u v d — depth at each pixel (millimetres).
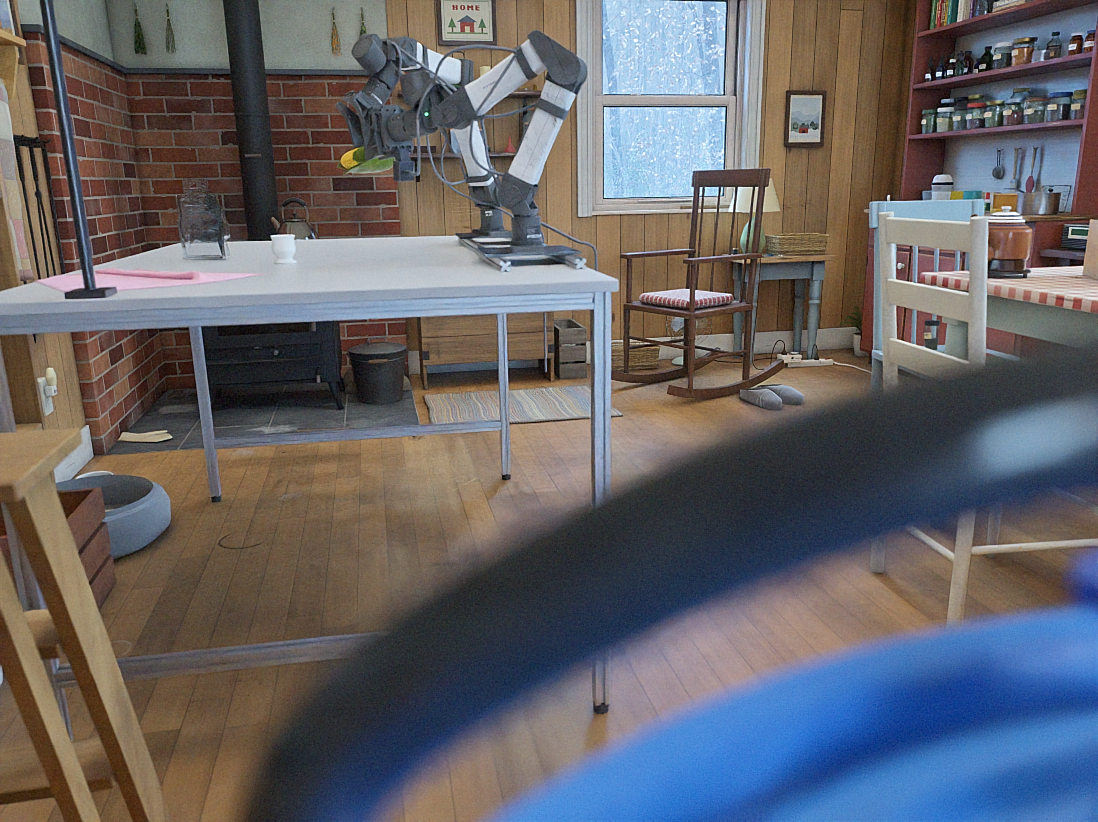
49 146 3070
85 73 3467
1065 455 83
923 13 4355
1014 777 162
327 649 1538
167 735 1636
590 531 91
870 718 182
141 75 4076
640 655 1885
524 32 4424
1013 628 199
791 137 4841
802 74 4777
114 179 3766
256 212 3961
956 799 157
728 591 88
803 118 4830
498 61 4434
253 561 2394
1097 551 2365
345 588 2223
